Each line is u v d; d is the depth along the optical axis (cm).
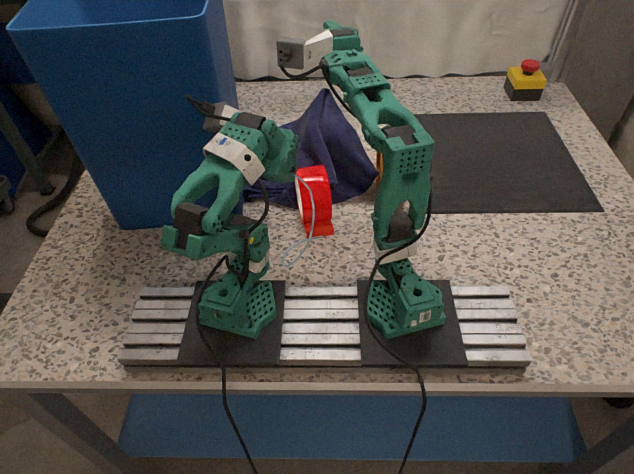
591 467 92.0
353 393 65.7
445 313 62.2
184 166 71.6
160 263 76.4
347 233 79.5
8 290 166.8
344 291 66.1
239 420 107.9
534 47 110.8
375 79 56.6
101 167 70.5
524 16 105.9
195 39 56.8
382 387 61.6
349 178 85.7
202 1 75.8
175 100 62.8
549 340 63.9
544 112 102.5
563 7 103.4
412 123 51.2
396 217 57.1
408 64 114.2
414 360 57.6
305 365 60.9
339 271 73.8
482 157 92.2
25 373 63.5
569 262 73.2
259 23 109.3
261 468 121.9
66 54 56.7
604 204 82.0
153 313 64.7
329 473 120.4
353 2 103.6
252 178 50.0
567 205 81.8
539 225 79.0
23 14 58.7
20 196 203.1
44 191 202.2
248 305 62.2
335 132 81.5
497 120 101.0
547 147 93.7
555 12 104.3
